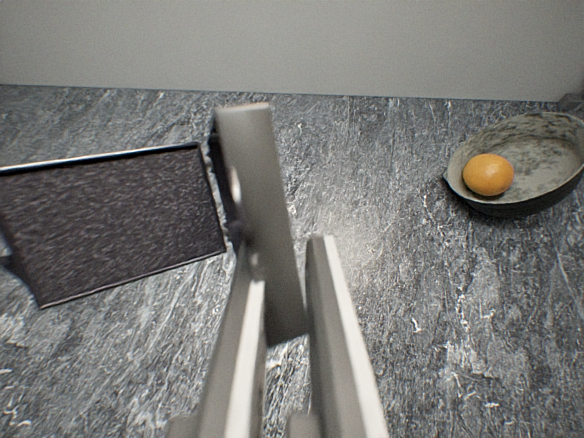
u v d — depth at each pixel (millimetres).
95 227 128
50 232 121
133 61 642
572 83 628
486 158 493
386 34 557
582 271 478
